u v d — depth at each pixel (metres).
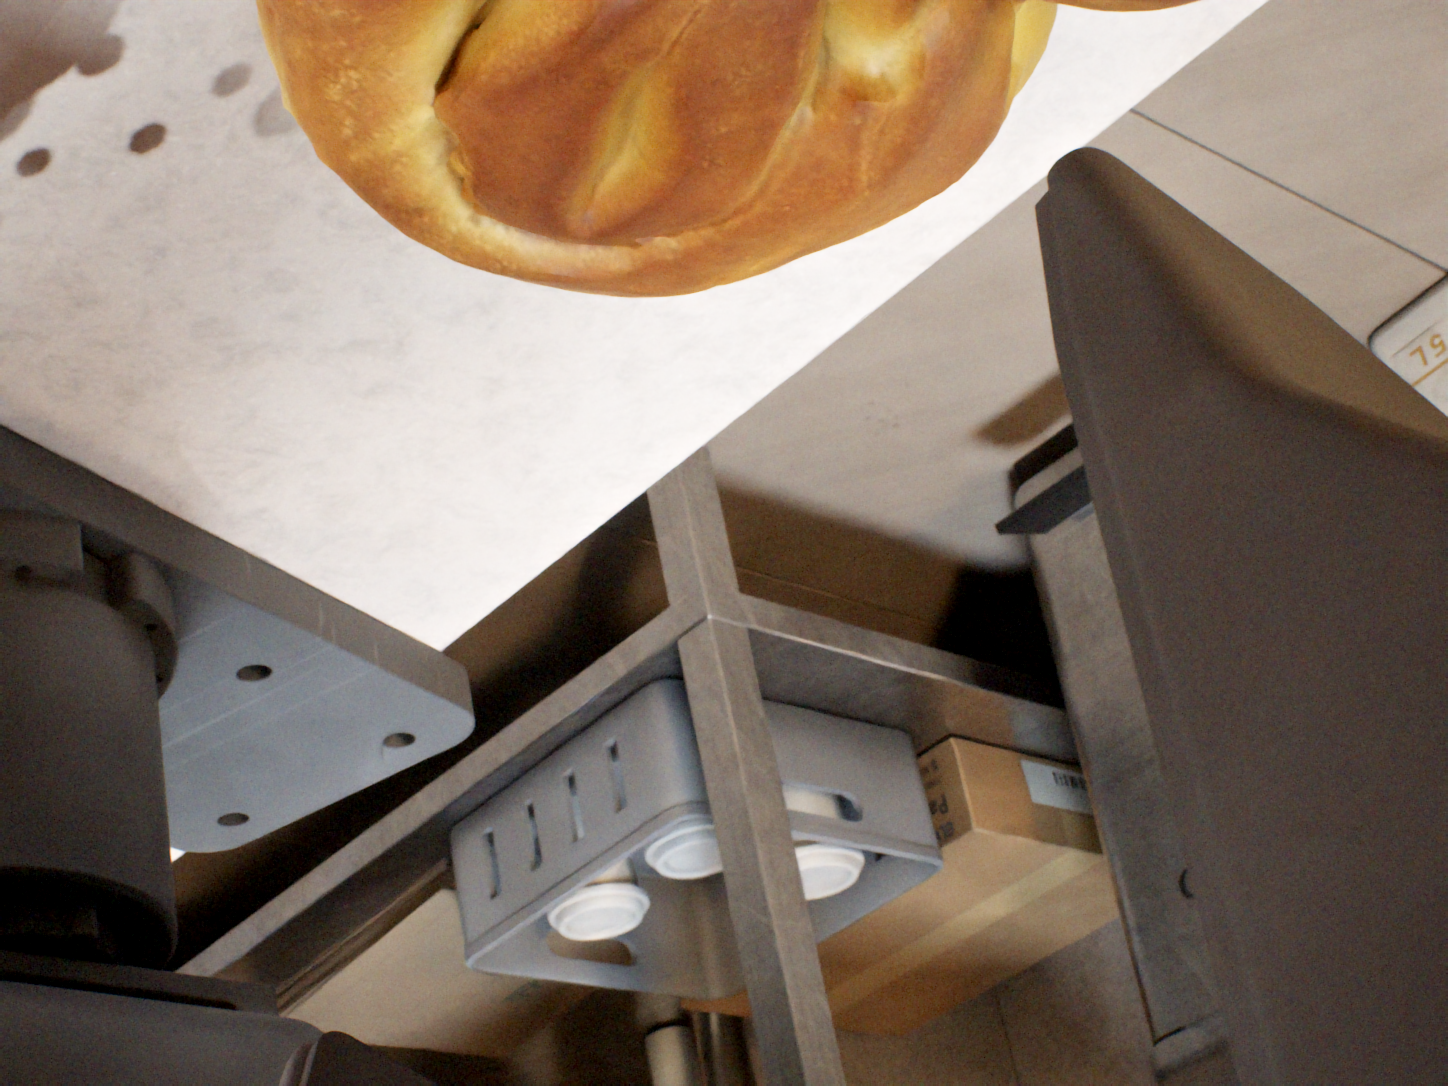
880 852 2.088
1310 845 0.056
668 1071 2.656
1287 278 2.067
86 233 0.355
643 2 0.262
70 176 0.344
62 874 0.367
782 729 2.077
